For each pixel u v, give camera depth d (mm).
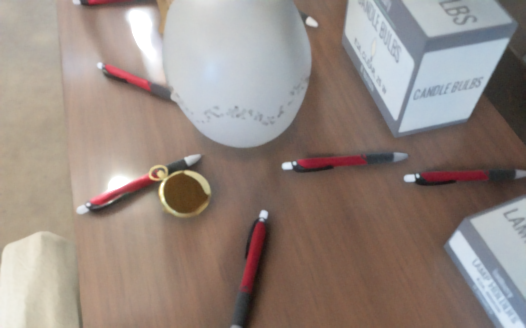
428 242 367
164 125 429
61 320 364
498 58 364
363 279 349
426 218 379
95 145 415
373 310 336
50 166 622
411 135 427
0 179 609
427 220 378
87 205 370
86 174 398
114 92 453
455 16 337
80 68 471
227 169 402
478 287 334
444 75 363
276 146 417
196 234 367
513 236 312
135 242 363
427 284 347
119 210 378
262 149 415
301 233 369
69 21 514
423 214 381
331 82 464
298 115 438
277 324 329
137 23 512
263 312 334
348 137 424
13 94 696
